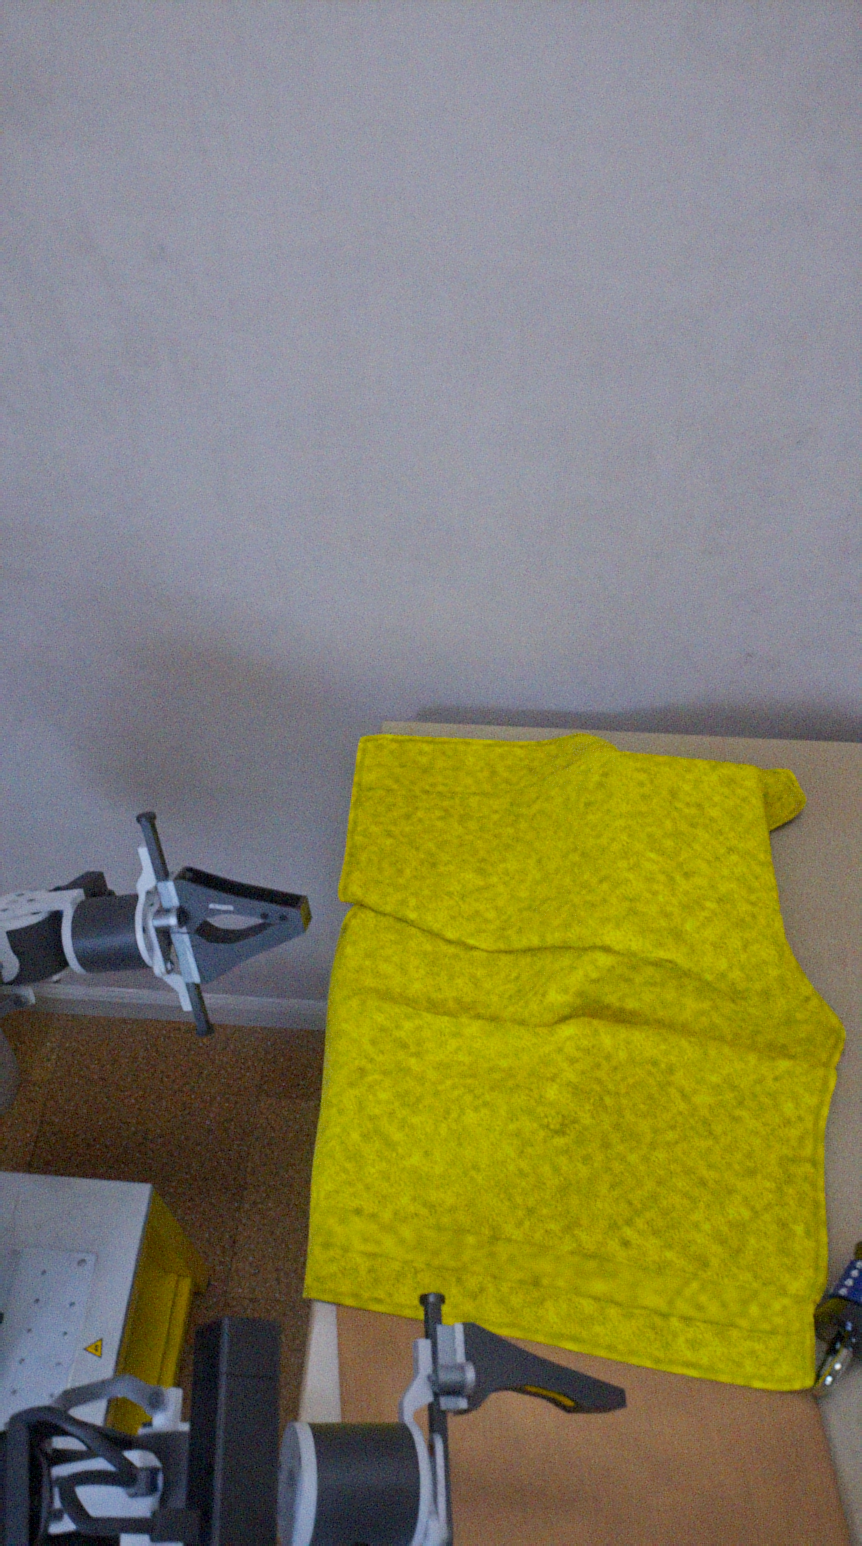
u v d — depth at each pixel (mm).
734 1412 761
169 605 1096
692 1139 871
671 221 754
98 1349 1176
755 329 815
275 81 699
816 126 697
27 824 1443
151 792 1363
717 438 894
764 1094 891
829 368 836
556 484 944
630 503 954
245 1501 454
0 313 847
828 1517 722
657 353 837
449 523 987
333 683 1174
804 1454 745
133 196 767
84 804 1395
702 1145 870
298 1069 1846
